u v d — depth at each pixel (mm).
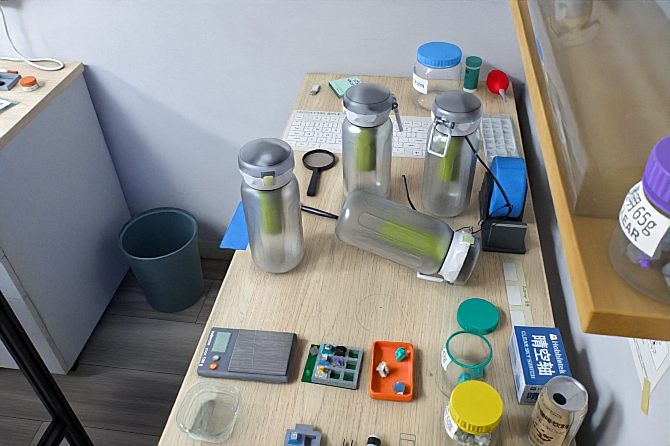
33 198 1440
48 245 1515
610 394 713
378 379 793
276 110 1613
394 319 876
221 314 891
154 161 1799
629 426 649
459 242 874
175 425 751
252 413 762
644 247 312
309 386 791
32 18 1535
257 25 1456
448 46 1312
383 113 949
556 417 652
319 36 1452
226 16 1453
